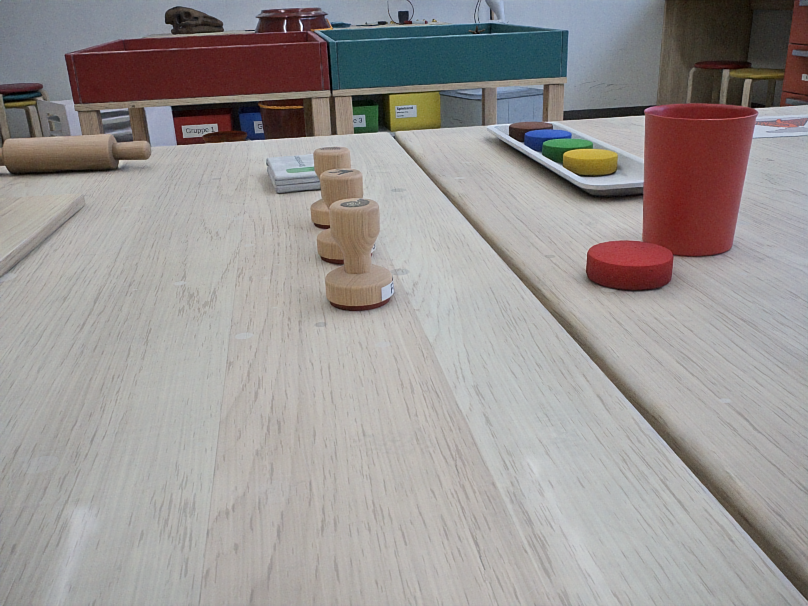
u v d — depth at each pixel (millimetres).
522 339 421
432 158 887
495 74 2259
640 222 619
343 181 532
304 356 411
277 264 554
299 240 607
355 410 356
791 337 411
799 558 257
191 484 306
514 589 246
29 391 385
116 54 2075
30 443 339
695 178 514
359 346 420
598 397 359
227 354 417
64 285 529
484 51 2230
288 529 278
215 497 297
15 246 578
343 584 251
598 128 1033
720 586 244
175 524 283
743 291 474
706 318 438
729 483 296
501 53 2240
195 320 463
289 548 268
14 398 378
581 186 684
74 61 2064
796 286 479
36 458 327
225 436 338
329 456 321
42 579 258
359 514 284
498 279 509
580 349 408
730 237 540
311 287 508
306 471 311
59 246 615
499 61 2248
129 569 261
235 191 770
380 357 406
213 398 371
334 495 296
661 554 259
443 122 3931
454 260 548
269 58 2142
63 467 320
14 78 4182
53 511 293
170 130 3447
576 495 290
